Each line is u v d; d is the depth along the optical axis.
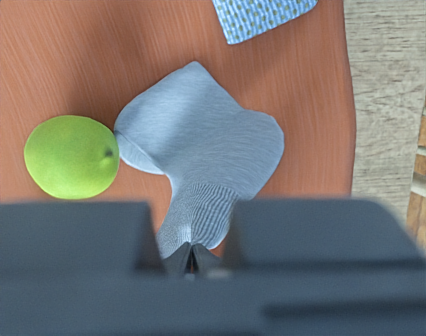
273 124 0.236
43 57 0.262
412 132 0.306
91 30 0.259
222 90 0.279
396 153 0.311
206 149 0.222
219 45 0.270
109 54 0.266
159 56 0.269
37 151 0.225
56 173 0.223
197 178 0.184
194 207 0.158
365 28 0.276
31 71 0.265
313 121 0.295
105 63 0.267
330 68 0.282
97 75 0.270
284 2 0.256
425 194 0.519
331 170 0.310
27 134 0.279
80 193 0.237
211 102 0.280
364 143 0.306
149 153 0.285
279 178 0.309
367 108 0.296
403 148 0.310
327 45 0.277
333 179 0.313
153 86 0.267
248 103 0.286
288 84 0.284
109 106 0.278
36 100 0.272
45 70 0.265
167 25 0.263
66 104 0.275
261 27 0.261
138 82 0.274
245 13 0.257
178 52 0.269
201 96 0.276
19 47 0.259
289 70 0.280
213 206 0.154
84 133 0.229
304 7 0.258
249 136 0.218
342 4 0.268
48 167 0.223
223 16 0.256
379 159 0.312
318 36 0.274
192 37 0.267
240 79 0.280
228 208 0.157
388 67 0.287
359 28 0.275
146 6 0.257
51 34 0.258
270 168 0.194
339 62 0.281
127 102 0.278
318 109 0.292
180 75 0.266
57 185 0.229
